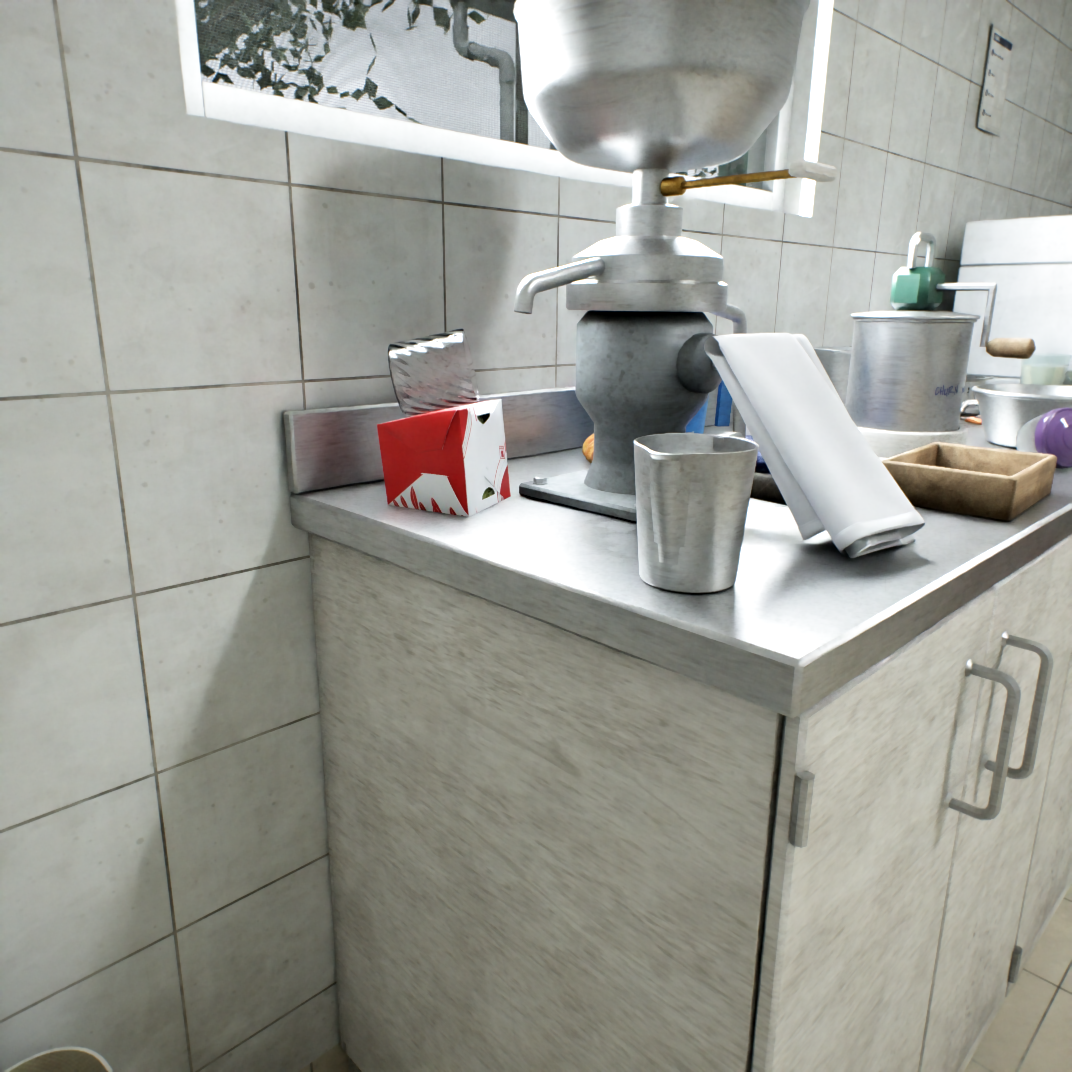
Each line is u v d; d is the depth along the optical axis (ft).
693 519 1.942
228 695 3.023
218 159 2.631
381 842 3.126
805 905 1.940
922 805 2.448
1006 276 6.329
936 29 5.920
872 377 3.689
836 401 2.504
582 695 2.195
